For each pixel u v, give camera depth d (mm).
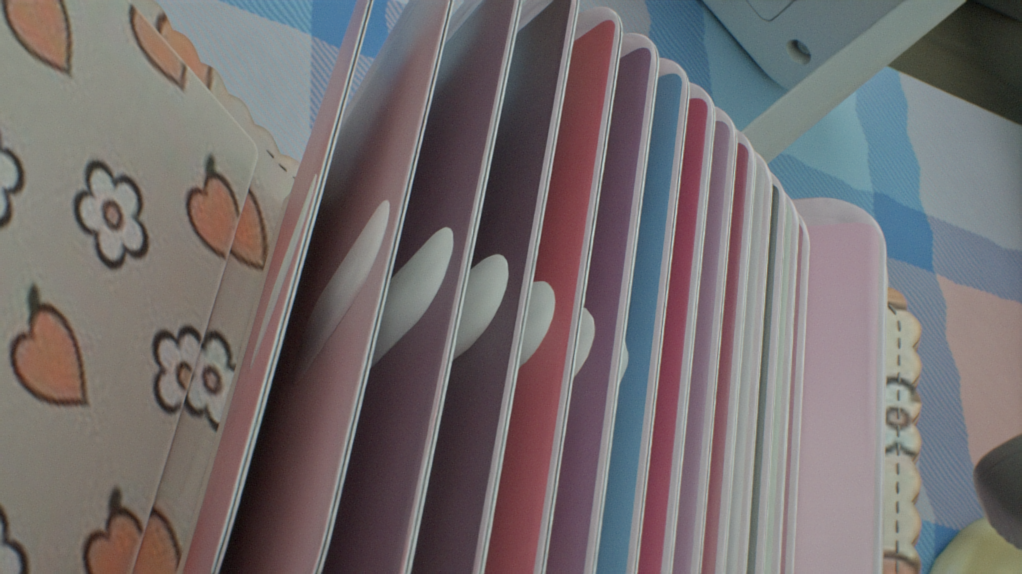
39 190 216
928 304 348
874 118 367
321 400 183
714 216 218
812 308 233
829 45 333
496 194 204
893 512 244
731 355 209
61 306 215
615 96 219
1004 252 372
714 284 211
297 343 209
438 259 190
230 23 279
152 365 227
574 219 199
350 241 202
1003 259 370
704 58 344
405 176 186
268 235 256
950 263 359
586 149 205
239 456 166
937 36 399
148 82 238
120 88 233
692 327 202
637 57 220
